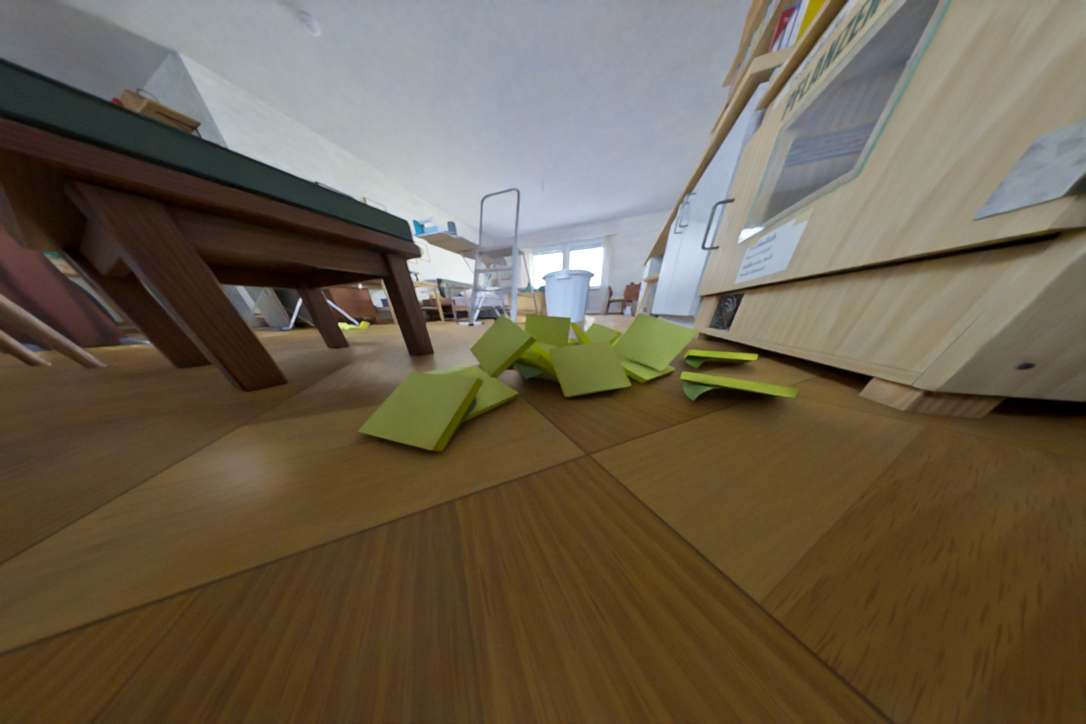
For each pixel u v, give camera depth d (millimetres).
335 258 340
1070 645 56
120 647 60
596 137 2499
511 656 57
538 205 4034
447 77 1826
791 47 413
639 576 73
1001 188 133
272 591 72
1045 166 119
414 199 3551
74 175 172
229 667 56
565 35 1572
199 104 1738
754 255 378
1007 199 130
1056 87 120
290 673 55
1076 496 98
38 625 65
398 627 63
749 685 51
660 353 275
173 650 60
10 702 52
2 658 59
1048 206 117
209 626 64
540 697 51
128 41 1535
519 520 94
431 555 81
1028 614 62
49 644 61
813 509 95
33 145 153
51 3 1345
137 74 1739
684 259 818
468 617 64
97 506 108
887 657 55
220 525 96
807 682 52
